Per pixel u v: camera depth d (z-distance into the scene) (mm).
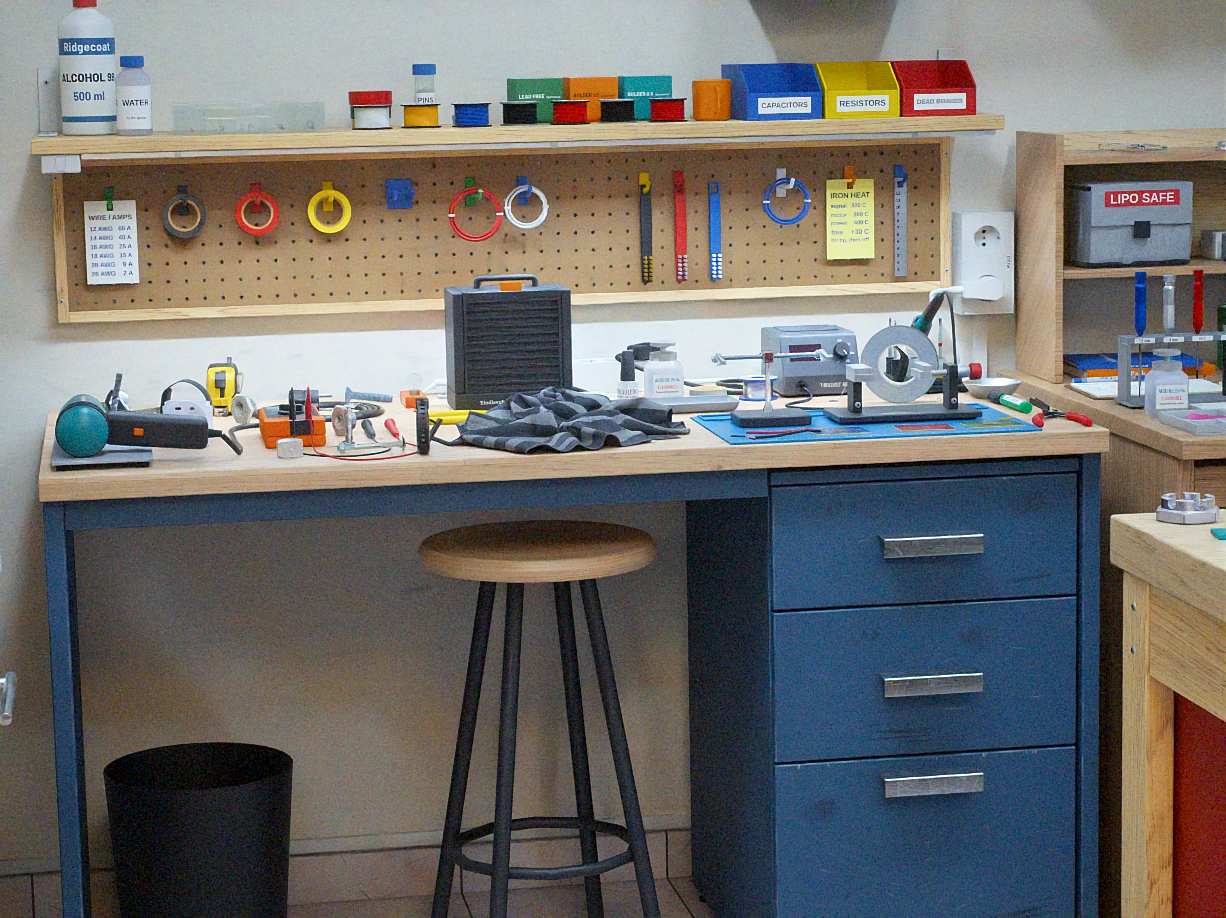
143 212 3962
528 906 4127
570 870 3633
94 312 3969
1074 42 4184
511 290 3830
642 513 4173
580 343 4121
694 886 4207
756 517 3645
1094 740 3673
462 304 3811
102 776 4091
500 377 3841
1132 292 4255
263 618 4098
